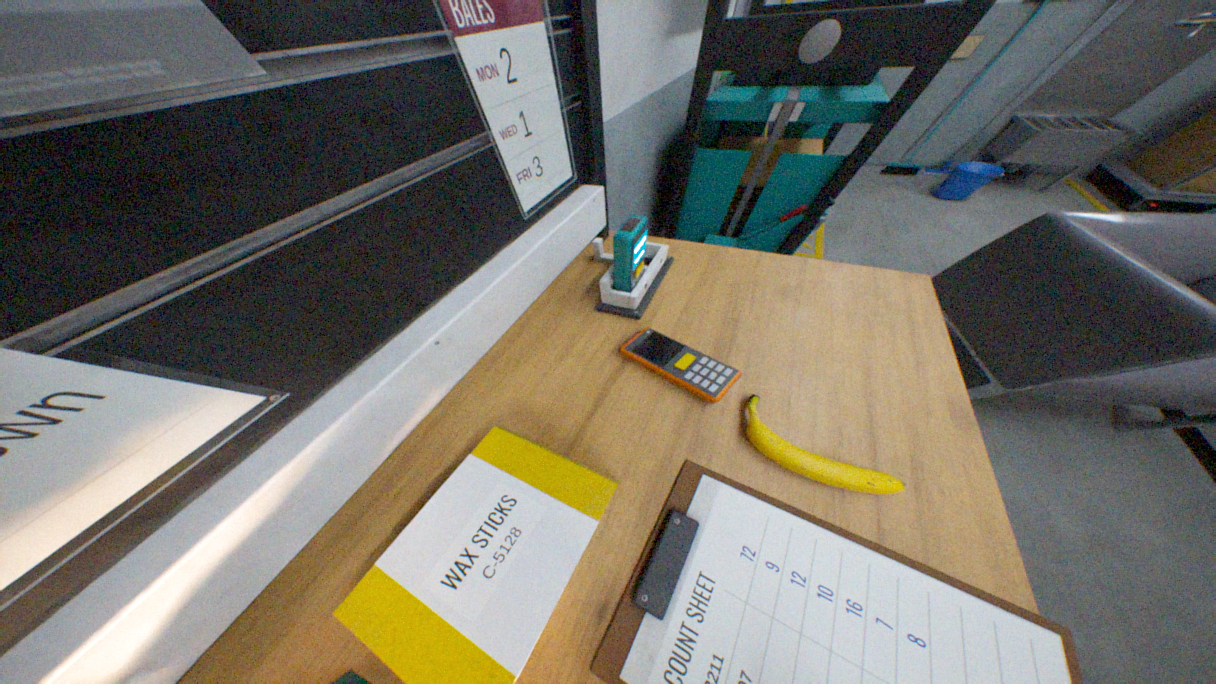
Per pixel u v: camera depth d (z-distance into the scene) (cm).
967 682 20.8
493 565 21.9
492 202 31.5
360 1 16.5
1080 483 96.0
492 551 22.5
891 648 22.1
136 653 17.1
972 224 197.1
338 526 30.2
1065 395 86.4
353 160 19.1
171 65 8.5
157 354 15.0
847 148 264.7
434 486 32.2
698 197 95.6
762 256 56.2
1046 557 84.6
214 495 19.7
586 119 40.3
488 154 28.5
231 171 14.8
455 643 19.3
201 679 23.6
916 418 33.9
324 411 23.5
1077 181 226.5
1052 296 83.3
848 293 48.1
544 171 37.2
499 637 19.4
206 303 15.8
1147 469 97.4
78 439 13.8
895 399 35.5
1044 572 82.5
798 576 25.1
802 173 78.8
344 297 21.9
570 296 51.9
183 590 18.0
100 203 12.1
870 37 52.9
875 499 28.9
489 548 22.6
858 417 34.4
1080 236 80.6
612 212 75.3
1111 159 213.6
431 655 19.0
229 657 24.3
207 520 18.7
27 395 12.3
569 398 38.4
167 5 8.1
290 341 20.0
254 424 20.0
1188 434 103.7
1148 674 69.8
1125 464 98.8
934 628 22.6
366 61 18.7
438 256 28.0
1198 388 75.0
